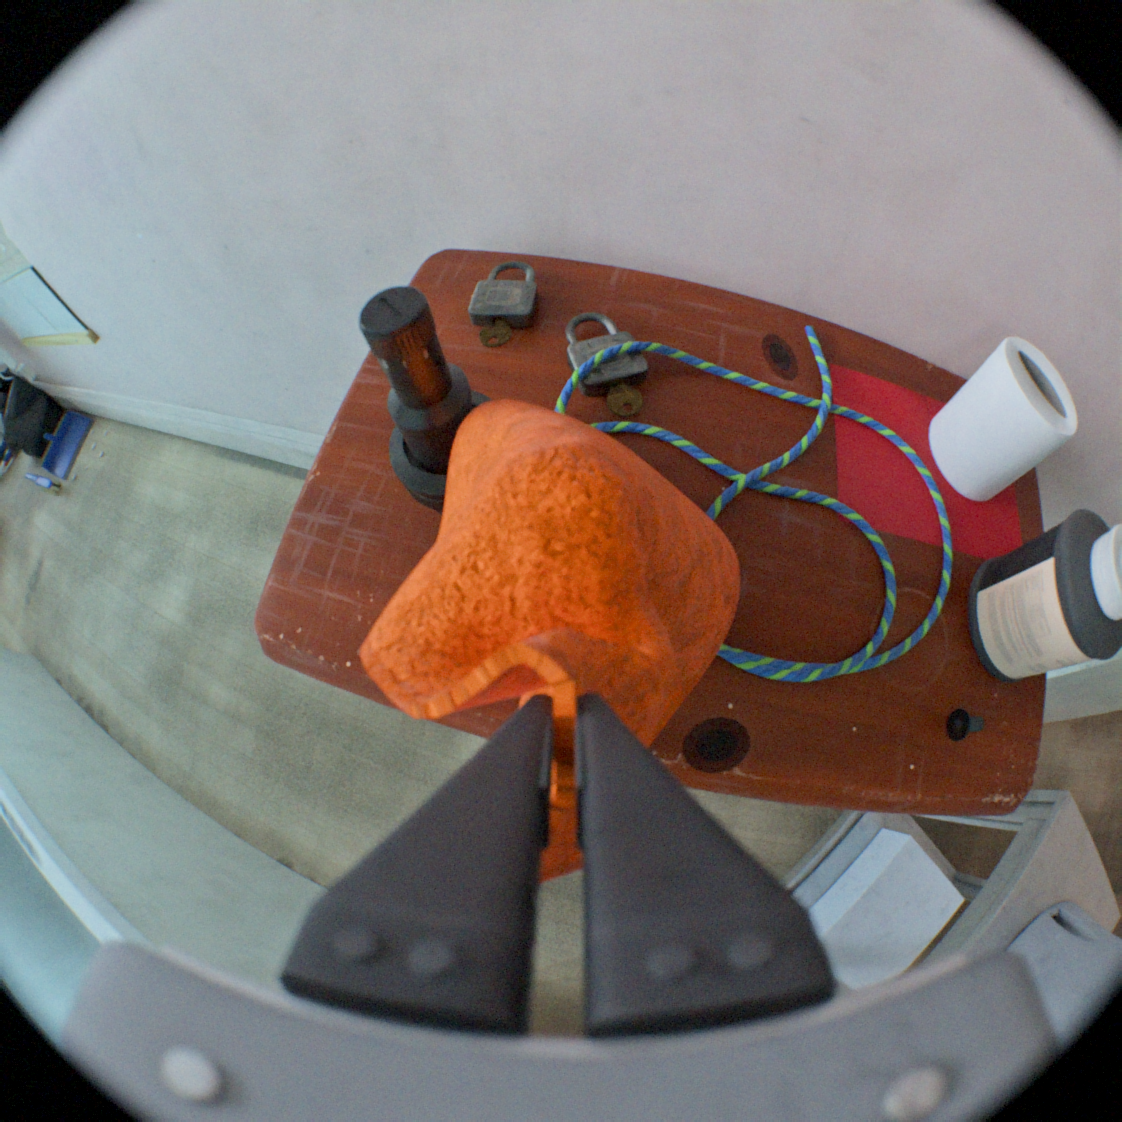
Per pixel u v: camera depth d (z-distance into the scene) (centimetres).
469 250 37.3
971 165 17.3
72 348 82.0
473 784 7.4
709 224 32.7
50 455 122.8
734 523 29.3
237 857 79.2
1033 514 28.8
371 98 26.2
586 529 13.4
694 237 34.4
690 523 21.2
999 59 8.4
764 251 33.2
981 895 32.8
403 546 29.6
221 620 104.1
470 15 18.6
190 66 18.9
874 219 25.9
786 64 17.5
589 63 21.7
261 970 47.5
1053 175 13.1
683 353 31.7
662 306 34.6
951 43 9.7
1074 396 27.9
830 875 70.6
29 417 114.8
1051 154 11.8
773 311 34.4
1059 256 18.3
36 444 121.4
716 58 18.9
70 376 102.6
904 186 22.0
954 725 24.2
